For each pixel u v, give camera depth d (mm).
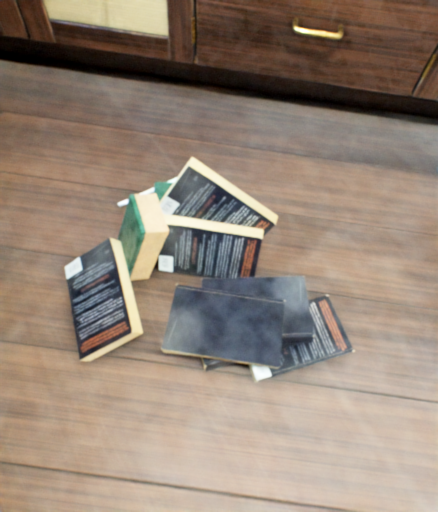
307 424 636
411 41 792
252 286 675
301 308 660
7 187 815
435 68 834
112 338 627
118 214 804
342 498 590
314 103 1016
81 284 689
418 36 782
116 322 633
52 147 877
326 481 599
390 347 711
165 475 586
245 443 616
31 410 615
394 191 893
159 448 603
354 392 667
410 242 827
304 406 650
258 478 594
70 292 694
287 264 778
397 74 856
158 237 632
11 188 815
